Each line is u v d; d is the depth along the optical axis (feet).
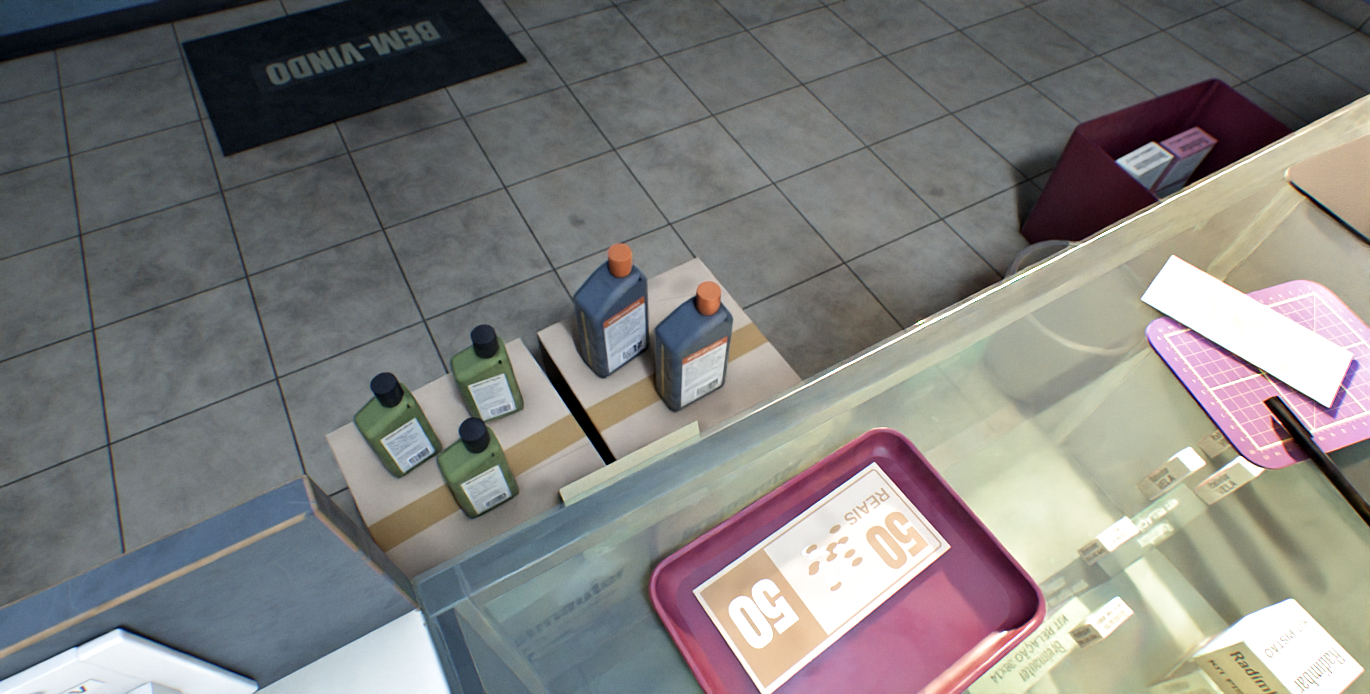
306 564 1.047
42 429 4.845
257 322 5.411
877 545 1.454
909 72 7.542
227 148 6.448
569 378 3.808
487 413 3.544
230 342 5.300
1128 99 7.425
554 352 3.898
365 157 6.480
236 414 4.967
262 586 1.030
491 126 6.790
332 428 4.935
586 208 6.226
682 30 7.815
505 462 3.130
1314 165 2.197
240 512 0.958
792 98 7.213
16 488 4.606
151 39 7.349
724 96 7.188
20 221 5.887
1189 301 1.861
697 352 3.337
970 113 7.189
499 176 6.409
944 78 7.506
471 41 7.514
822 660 1.331
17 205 5.985
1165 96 5.630
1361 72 7.872
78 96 6.800
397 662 1.312
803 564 1.426
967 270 5.992
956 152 6.842
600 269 3.407
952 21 8.127
